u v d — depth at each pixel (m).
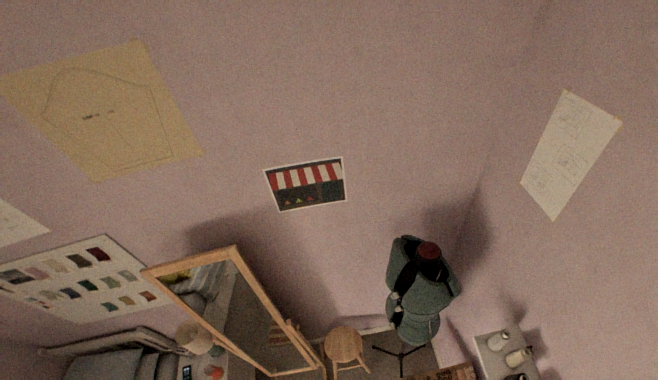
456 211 1.158
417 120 0.727
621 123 0.399
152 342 1.559
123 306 1.177
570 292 0.650
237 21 0.422
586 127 0.474
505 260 0.955
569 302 0.661
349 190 0.941
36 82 0.391
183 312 1.398
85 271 0.896
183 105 0.534
